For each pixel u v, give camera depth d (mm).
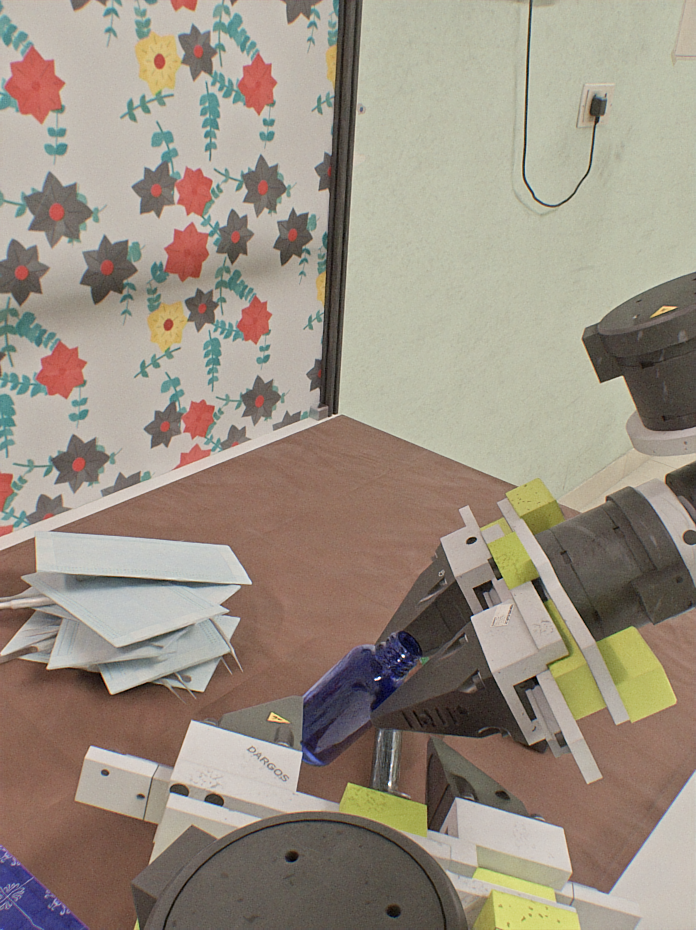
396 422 1794
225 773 296
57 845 561
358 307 1570
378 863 178
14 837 564
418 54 1463
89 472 938
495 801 333
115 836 569
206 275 968
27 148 765
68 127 787
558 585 373
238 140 938
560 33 1771
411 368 1769
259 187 983
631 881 564
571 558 380
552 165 1925
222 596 727
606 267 2320
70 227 822
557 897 309
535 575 383
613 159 2139
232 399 1066
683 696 726
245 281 1016
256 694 697
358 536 920
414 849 180
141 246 890
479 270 1840
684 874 571
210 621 737
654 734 684
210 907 170
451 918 165
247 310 1034
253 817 285
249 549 885
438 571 437
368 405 1697
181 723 663
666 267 2651
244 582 747
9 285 796
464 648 373
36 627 724
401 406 1788
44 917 513
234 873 177
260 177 979
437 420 1917
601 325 378
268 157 978
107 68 796
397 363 1725
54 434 887
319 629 776
